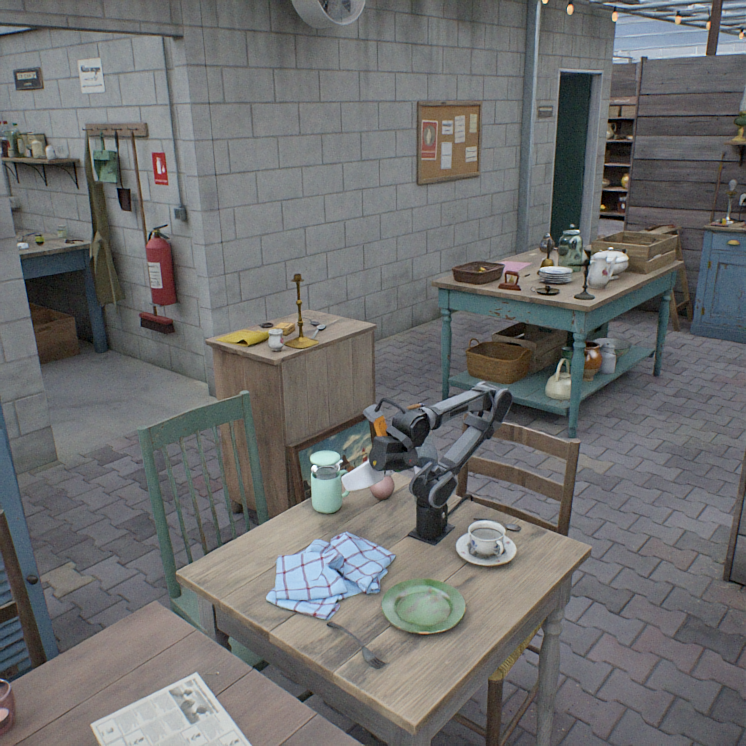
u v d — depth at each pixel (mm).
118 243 5244
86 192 5337
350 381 3203
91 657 1434
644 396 4605
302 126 4749
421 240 5989
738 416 4281
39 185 5780
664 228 5951
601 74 7813
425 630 1445
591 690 2303
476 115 6186
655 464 3734
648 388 4733
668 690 2297
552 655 1816
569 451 1955
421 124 5636
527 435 2055
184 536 2064
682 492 3460
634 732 2145
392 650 1420
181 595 2070
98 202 5143
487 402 1775
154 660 1422
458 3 5705
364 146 5235
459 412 1724
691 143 5856
